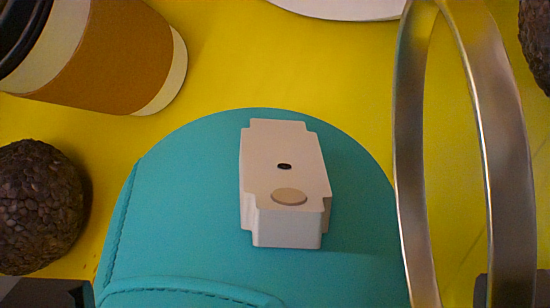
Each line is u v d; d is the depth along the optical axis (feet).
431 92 0.975
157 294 0.420
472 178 0.921
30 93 0.968
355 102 1.022
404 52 0.398
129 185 0.648
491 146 0.257
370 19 0.980
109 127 1.218
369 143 0.997
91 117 1.243
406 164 0.428
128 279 0.449
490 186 0.254
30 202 1.057
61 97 0.999
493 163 0.256
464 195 0.921
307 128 0.654
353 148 0.667
